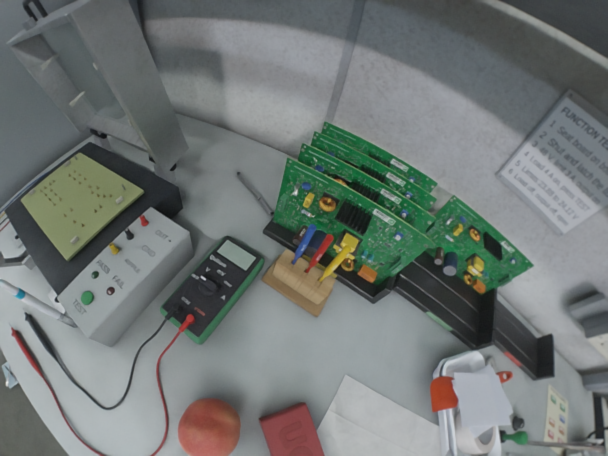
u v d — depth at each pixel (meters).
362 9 0.223
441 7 0.145
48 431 0.939
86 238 0.355
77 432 0.271
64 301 0.300
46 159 0.580
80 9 0.126
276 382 0.311
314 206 0.341
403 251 0.280
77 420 0.280
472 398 0.210
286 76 0.416
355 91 0.352
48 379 0.308
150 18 0.450
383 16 0.213
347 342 0.333
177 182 0.509
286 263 0.344
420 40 0.205
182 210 0.467
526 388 0.233
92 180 0.426
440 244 0.359
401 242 0.273
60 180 0.435
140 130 0.283
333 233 0.355
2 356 1.128
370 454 0.245
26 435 0.908
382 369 0.308
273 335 0.345
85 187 0.417
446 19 0.154
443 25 0.163
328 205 0.298
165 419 0.287
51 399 0.293
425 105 0.278
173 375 0.319
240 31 0.382
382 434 0.258
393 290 0.372
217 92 0.556
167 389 0.309
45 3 0.289
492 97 0.181
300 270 0.338
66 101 0.396
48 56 0.299
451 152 0.297
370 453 0.246
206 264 0.366
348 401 0.289
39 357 0.325
